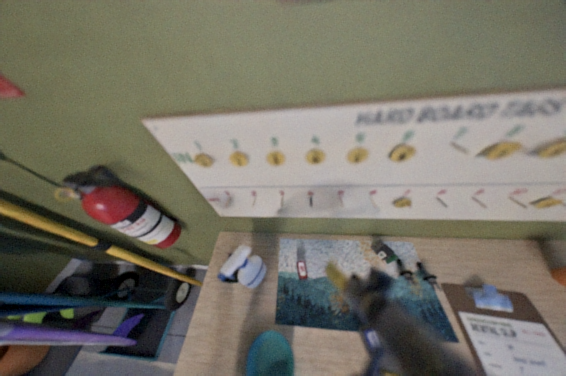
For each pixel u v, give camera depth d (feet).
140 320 3.935
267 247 2.125
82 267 5.215
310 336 1.525
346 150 0.998
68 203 1.980
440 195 1.282
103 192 1.344
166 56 0.717
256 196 1.479
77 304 2.310
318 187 1.310
